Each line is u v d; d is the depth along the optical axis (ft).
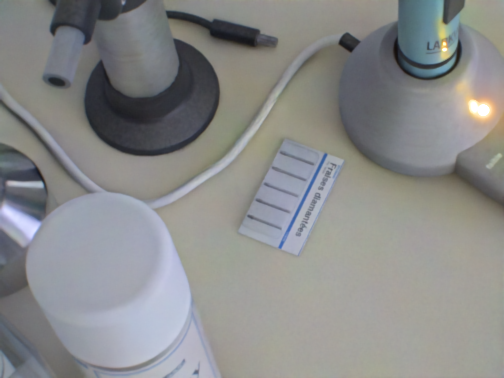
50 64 1.771
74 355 1.656
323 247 2.153
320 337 2.089
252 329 2.101
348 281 2.126
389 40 2.108
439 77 2.089
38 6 2.377
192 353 1.732
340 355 2.075
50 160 2.246
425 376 2.054
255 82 2.287
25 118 2.266
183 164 2.229
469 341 2.073
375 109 2.133
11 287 2.121
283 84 2.266
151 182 2.218
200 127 2.235
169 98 2.189
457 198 2.176
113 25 1.985
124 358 1.605
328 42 2.281
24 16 2.369
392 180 2.196
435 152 2.131
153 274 1.522
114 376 1.662
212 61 2.309
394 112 2.114
